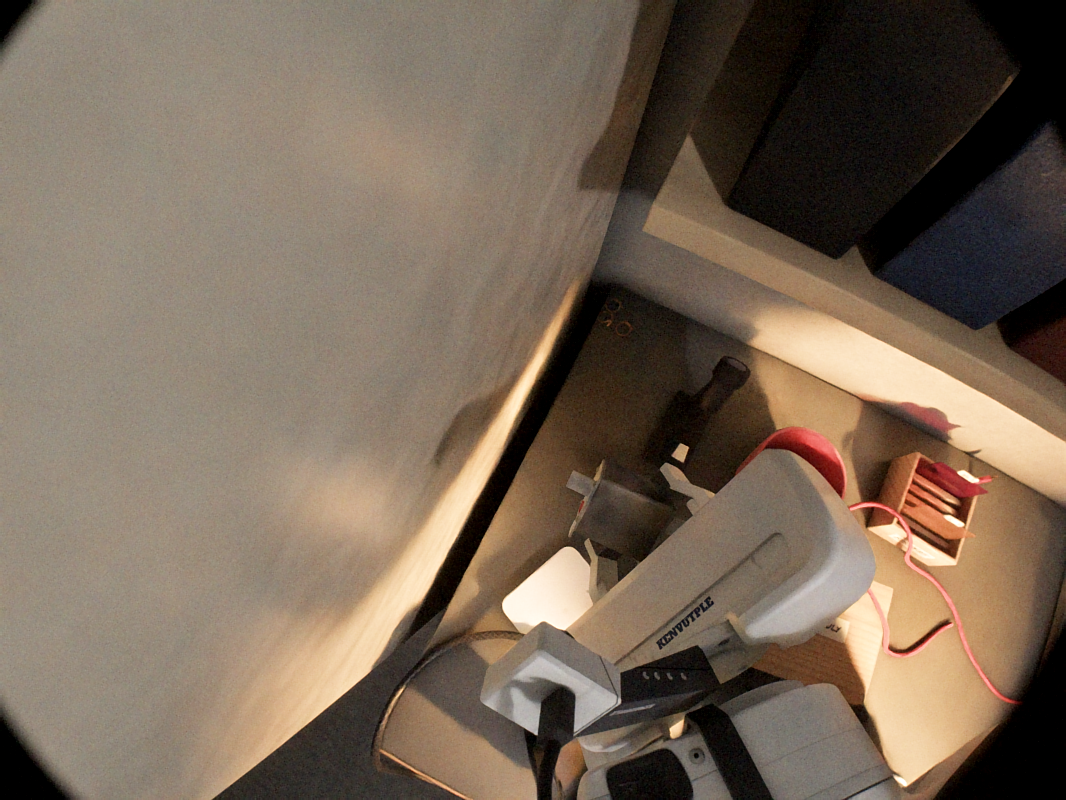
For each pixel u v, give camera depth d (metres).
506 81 0.150
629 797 0.189
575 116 0.240
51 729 0.083
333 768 1.281
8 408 0.057
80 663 0.087
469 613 0.594
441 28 0.106
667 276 0.666
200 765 0.168
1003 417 0.561
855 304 0.217
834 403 0.679
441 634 0.586
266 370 0.107
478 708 0.561
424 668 0.569
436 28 0.104
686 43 0.388
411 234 0.141
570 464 0.651
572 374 0.690
